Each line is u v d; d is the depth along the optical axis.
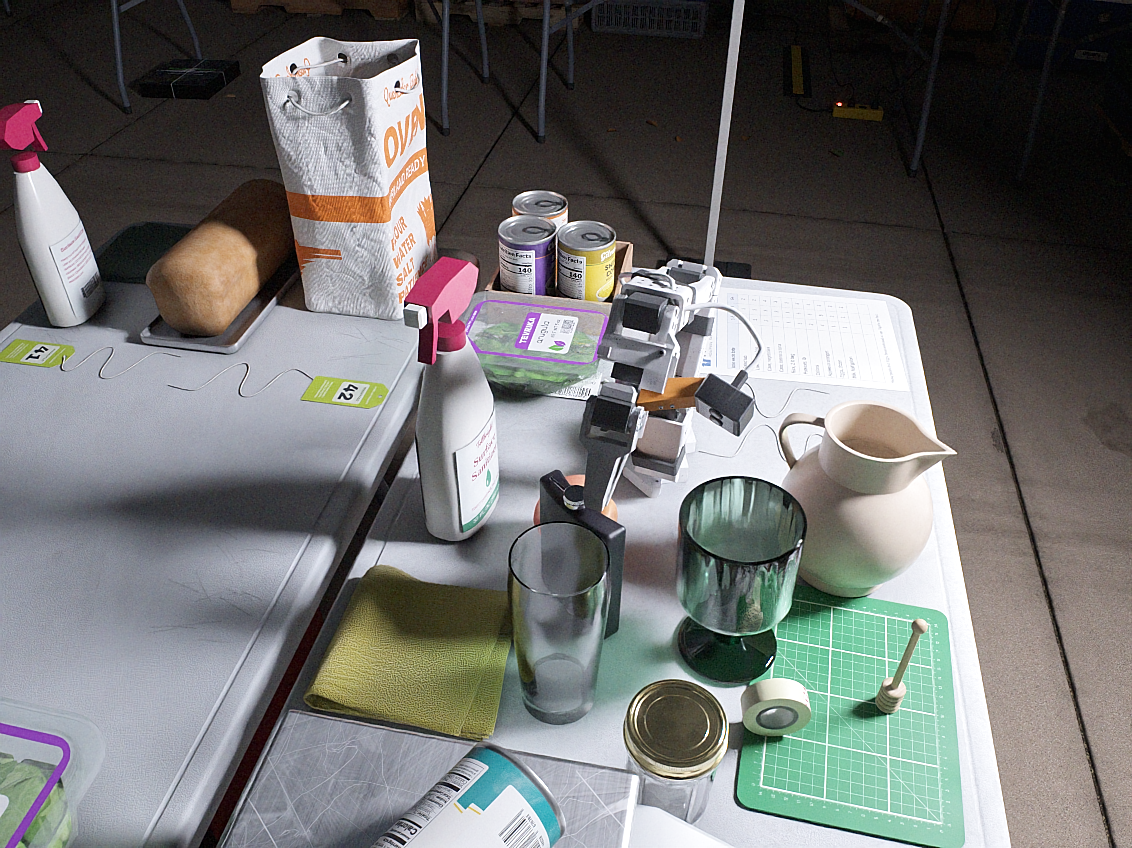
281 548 0.904
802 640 0.820
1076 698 1.637
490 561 0.894
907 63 3.699
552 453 1.020
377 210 1.121
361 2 4.892
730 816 0.693
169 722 0.749
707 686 0.785
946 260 2.900
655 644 0.819
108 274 1.302
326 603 1.789
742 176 3.371
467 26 4.843
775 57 4.496
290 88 1.050
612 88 4.098
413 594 0.842
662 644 0.819
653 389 0.711
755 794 0.704
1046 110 4.009
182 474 0.986
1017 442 2.197
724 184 3.314
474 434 0.845
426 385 0.811
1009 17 5.228
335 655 0.775
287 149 1.089
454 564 0.891
